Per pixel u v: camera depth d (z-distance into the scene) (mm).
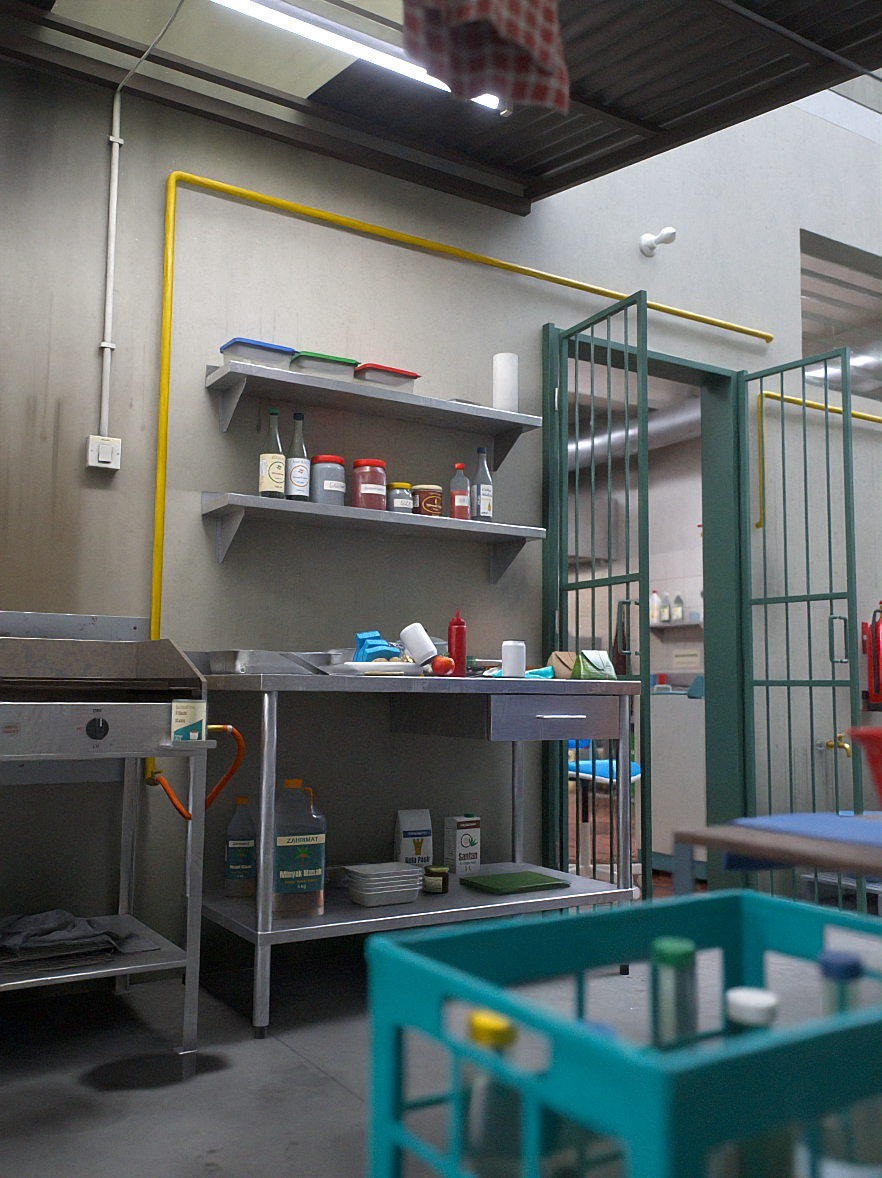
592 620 3504
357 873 2770
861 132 4905
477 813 3486
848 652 3859
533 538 3447
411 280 3517
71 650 2794
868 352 6724
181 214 3106
